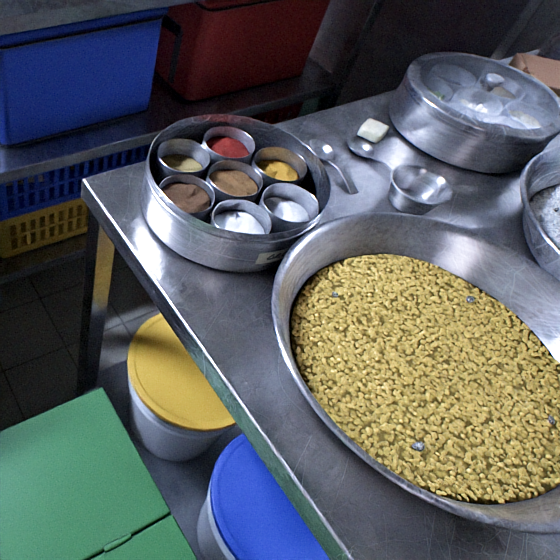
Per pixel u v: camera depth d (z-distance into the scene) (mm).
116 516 717
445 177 879
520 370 626
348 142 909
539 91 946
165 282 697
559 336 645
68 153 1334
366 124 928
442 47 1434
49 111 1303
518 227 814
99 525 708
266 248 676
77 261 1829
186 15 1373
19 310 1684
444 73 934
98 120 1402
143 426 1140
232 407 614
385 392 595
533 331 667
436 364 620
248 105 1527
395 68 1572
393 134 947
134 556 688
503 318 673
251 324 664
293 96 1578
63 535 698
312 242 681
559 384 619
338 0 1668
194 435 1048
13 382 1526
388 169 882
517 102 936
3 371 1548
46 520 708
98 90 1329
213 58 1416
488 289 701
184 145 805
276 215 743
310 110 1910
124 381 1332
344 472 554
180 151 814
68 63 1229
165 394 1031
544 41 1405
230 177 769
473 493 531
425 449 552
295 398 604
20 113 1266
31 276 1774
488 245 694
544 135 836
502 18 1288
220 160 784
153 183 708
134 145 1414
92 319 1058
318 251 693
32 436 778
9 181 1302
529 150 858
